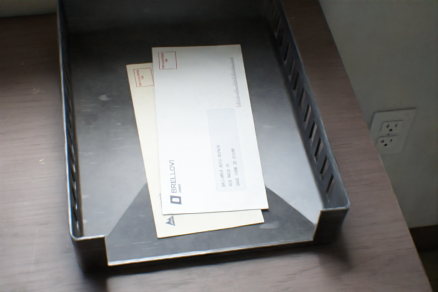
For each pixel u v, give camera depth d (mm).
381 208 777
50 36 921
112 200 765
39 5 945
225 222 752
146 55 901
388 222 766
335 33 1069
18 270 714
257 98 864
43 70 884
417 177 1392
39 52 902
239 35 930
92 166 791
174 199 766
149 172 788
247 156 805
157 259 714
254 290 711
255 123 839
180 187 776
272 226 753
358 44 1094
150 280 713
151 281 712
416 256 742
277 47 906
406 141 1299
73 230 678
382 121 1238
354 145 830
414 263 737
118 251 727
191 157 802
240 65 893
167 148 808
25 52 901
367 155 821
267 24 942
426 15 1072
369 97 1191
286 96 867
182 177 784
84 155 800
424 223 1527
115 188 774
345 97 876
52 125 830
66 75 828
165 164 794
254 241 741
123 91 862
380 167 812
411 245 750
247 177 787
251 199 769
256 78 884
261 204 765
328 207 759
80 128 824
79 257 689
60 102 852
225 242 738
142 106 847
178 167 793
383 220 768
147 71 882
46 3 945
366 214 771
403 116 1237
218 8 934
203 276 718
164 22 935
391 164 1345
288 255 737
